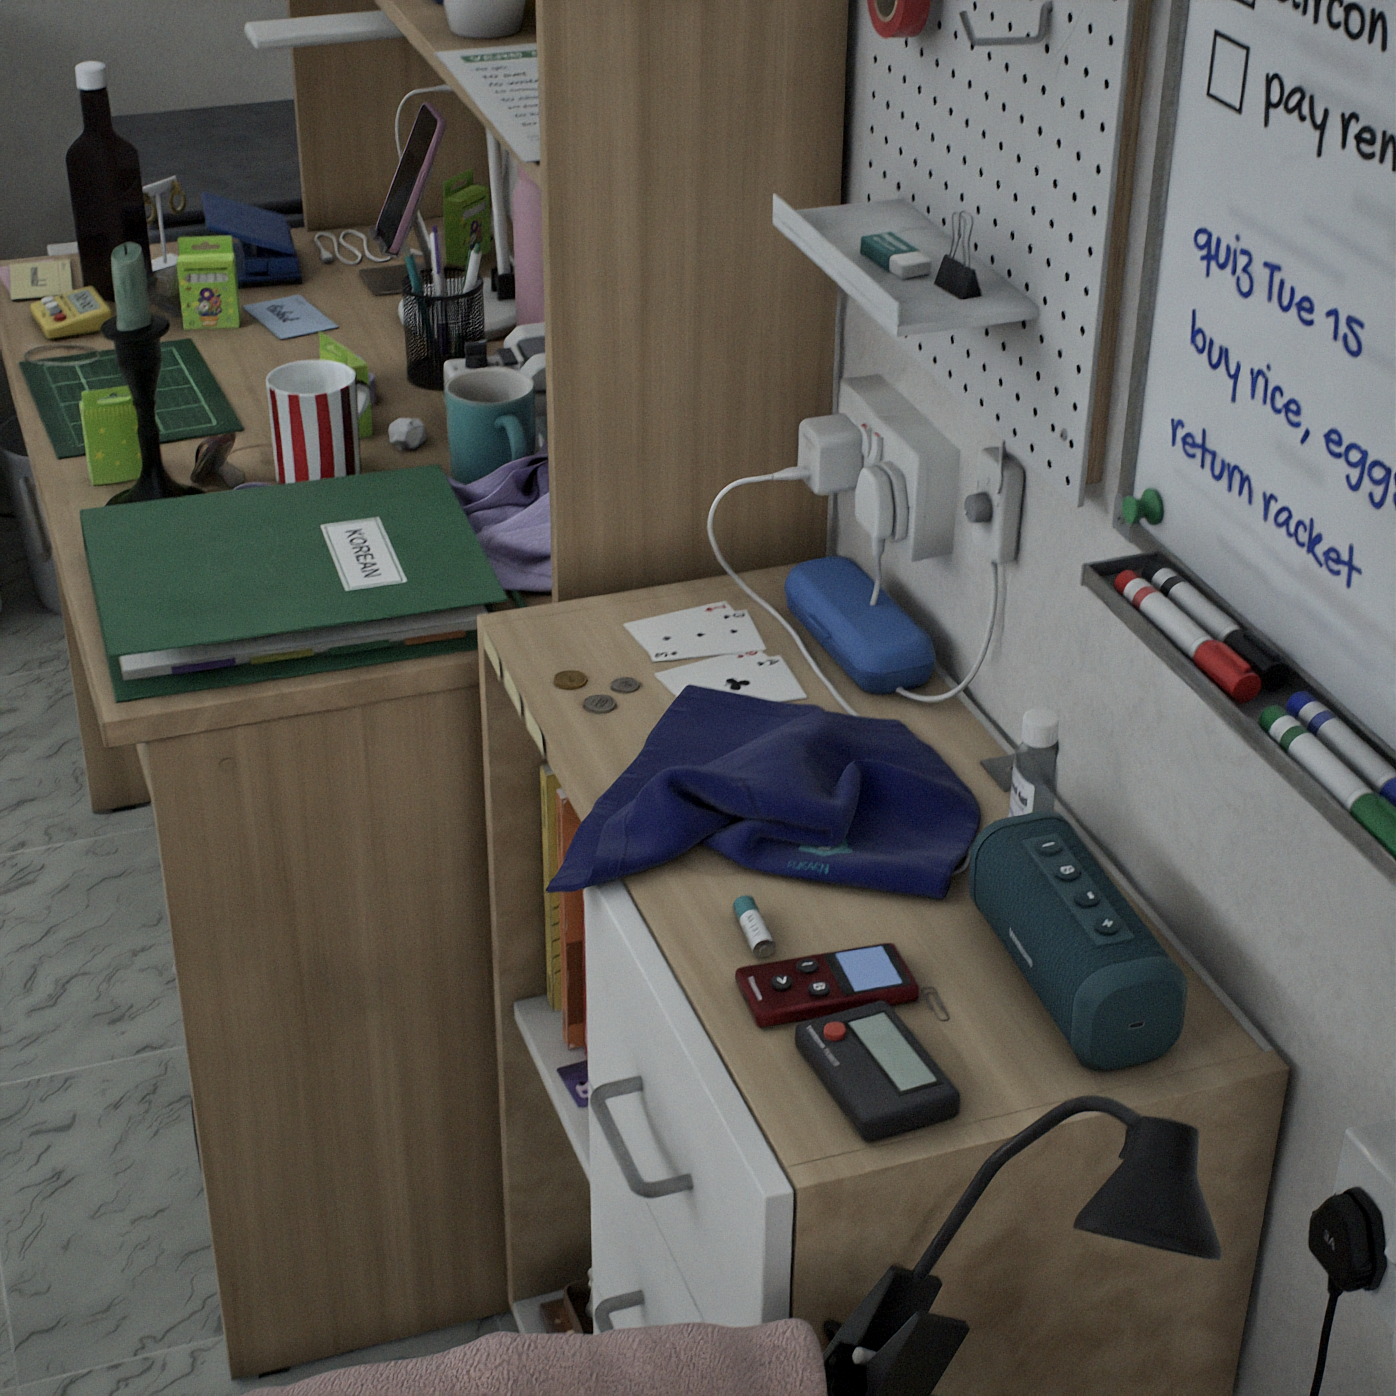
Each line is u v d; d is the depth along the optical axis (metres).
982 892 1.482
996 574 1.665
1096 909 1.399
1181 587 1.375
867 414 1.771
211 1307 2.302
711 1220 1.410
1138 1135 1.162
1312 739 1.233
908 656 1.731
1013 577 1.656
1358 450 1.215
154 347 2.035
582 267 1.767
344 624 1.930
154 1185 2.447
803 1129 1.339
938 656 1.807
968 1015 1.428
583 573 1.900
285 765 1.899
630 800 1.617
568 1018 1.955
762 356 1.856
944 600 1.778
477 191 2.642
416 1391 1.161
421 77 2.695
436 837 1.984
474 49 1.997
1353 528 1.232
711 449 1.883
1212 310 1.328
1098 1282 1.427
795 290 1.837
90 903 2.865
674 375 1.838
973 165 1.556
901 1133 1.337
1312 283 1.230
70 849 2.962
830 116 1.774
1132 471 1.443
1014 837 1.466
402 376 2.387
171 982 2.735
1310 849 1.343
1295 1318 1.452
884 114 1.678
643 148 1.736
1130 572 1.392
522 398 2.112
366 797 1.940
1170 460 1.402
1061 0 1.406
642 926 1.506
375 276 2.608
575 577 1.899
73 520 2.110
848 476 1.793
